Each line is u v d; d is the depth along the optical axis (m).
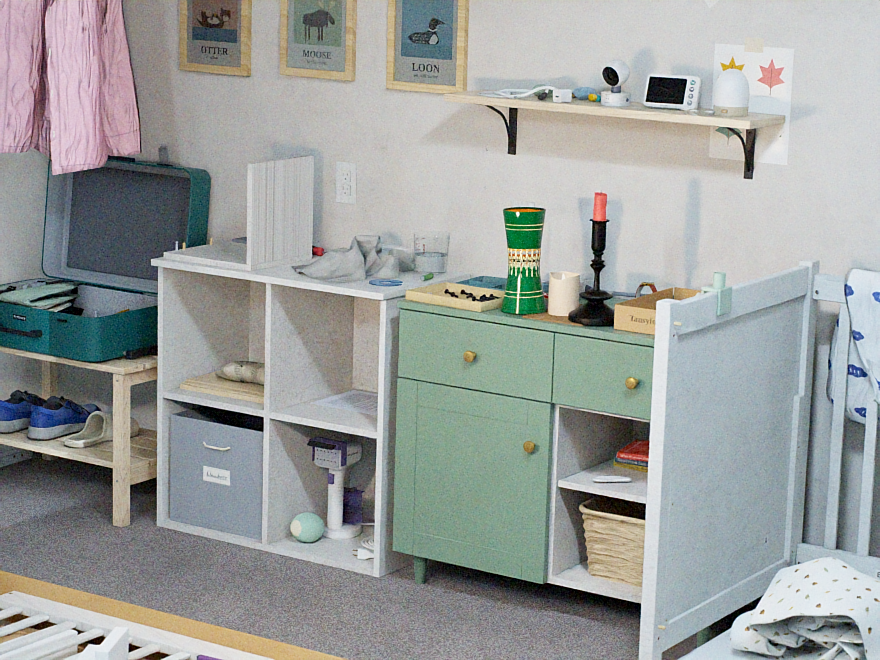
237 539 6.004
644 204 5.629
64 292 6.534
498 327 5.406
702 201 5.538
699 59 5.485
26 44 6.263
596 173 5.692
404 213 6.039
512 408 5.416
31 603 5.157
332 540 6.009
